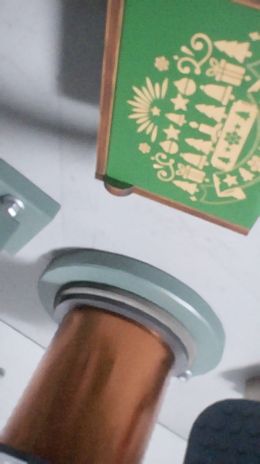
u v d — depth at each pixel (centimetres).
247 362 26.3
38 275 28.1
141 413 20.9
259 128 9.4
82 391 20.1
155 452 42.3
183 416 39.1
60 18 13.4
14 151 19.3
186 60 8.8
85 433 19.0
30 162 19.5
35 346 38.9
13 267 28.6
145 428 21.0
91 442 18.9
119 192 12.3
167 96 9.7
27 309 33.5
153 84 9.6
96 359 21.1
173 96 9.6
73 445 18.6
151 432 21.7
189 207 12.2
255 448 8.8
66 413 19.5
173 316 22.9
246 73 8.6
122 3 8.4
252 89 8.8
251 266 19.1
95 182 18.8
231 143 10.0
